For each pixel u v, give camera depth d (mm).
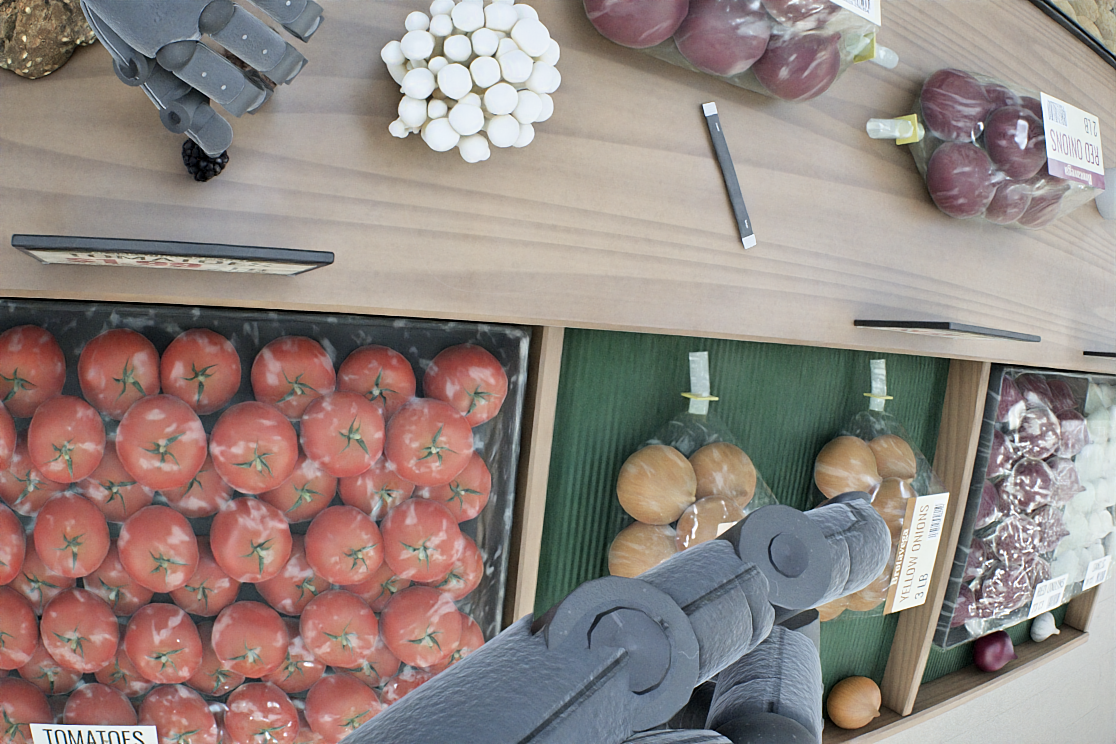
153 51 300
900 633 1021
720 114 586
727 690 123
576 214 534
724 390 805
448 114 443
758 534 127
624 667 104
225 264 375
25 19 327
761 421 836
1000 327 784
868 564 136
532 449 654
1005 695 2614
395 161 473
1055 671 2826
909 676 998
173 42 300
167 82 324
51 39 347
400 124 439
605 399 741
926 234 711
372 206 468
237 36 316
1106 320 926
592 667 102
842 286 657
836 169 648
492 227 506
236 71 336
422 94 411
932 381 968
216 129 343
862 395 906
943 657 1113
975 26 752
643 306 563
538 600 744
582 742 94
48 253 318
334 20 445
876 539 137
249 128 428
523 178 514
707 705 162
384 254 474
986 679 1111
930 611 981
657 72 557
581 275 538
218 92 333
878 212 676
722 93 586
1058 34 853
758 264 611
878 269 679
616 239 549
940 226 722
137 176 399
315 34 441
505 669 100
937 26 717
